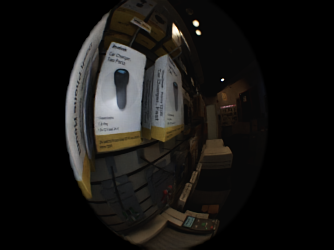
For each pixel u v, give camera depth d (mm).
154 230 83
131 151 204
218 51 903
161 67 109
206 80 2438
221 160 417
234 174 772
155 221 141
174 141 441
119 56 58
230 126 3279
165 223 134
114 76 60
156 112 115
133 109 91
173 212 200
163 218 165
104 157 117
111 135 64
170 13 155
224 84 2329
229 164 346
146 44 181
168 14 162
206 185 493
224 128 3646
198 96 524
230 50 588
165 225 129
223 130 3702
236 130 3053
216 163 450
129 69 77
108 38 54
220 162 421
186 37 354
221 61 1172
